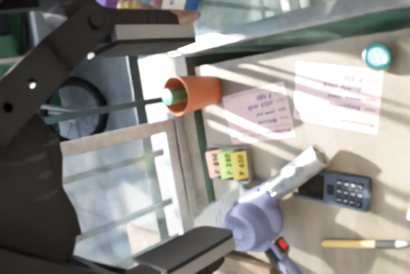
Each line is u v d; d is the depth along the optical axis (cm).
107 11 10.8
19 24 273.2
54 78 9.0
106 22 10.8
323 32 89.2
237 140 61.0
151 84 73.3
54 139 9.6
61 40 9.7
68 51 9.8
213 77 61.2
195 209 69.7
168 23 13.2
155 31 12.2
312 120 50.2
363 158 46.0
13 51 234.5
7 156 8.5
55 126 286.9
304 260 55.8
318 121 49.5
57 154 9.6
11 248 8.1
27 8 10.9
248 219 50.6
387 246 44.2
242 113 59.0
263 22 46.6
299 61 50.1
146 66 73.3
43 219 9.0
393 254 44.8
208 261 13.1
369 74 43.2
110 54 12.6
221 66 60.5
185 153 68.3
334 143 48.7
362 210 46.0
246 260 62.1
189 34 13.3
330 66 46.7
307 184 51.5
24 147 8.9
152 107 74.5
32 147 9.0
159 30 12.3
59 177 9.6
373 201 45.9
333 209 50.6
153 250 13.8
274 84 53.7
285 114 53.4
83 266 10.5
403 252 43.7
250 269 60.7
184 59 65.0
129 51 12.9
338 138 48.1
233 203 56.7
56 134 9.6
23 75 8.4
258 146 58.3
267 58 53.8
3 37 230.2
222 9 175.5
